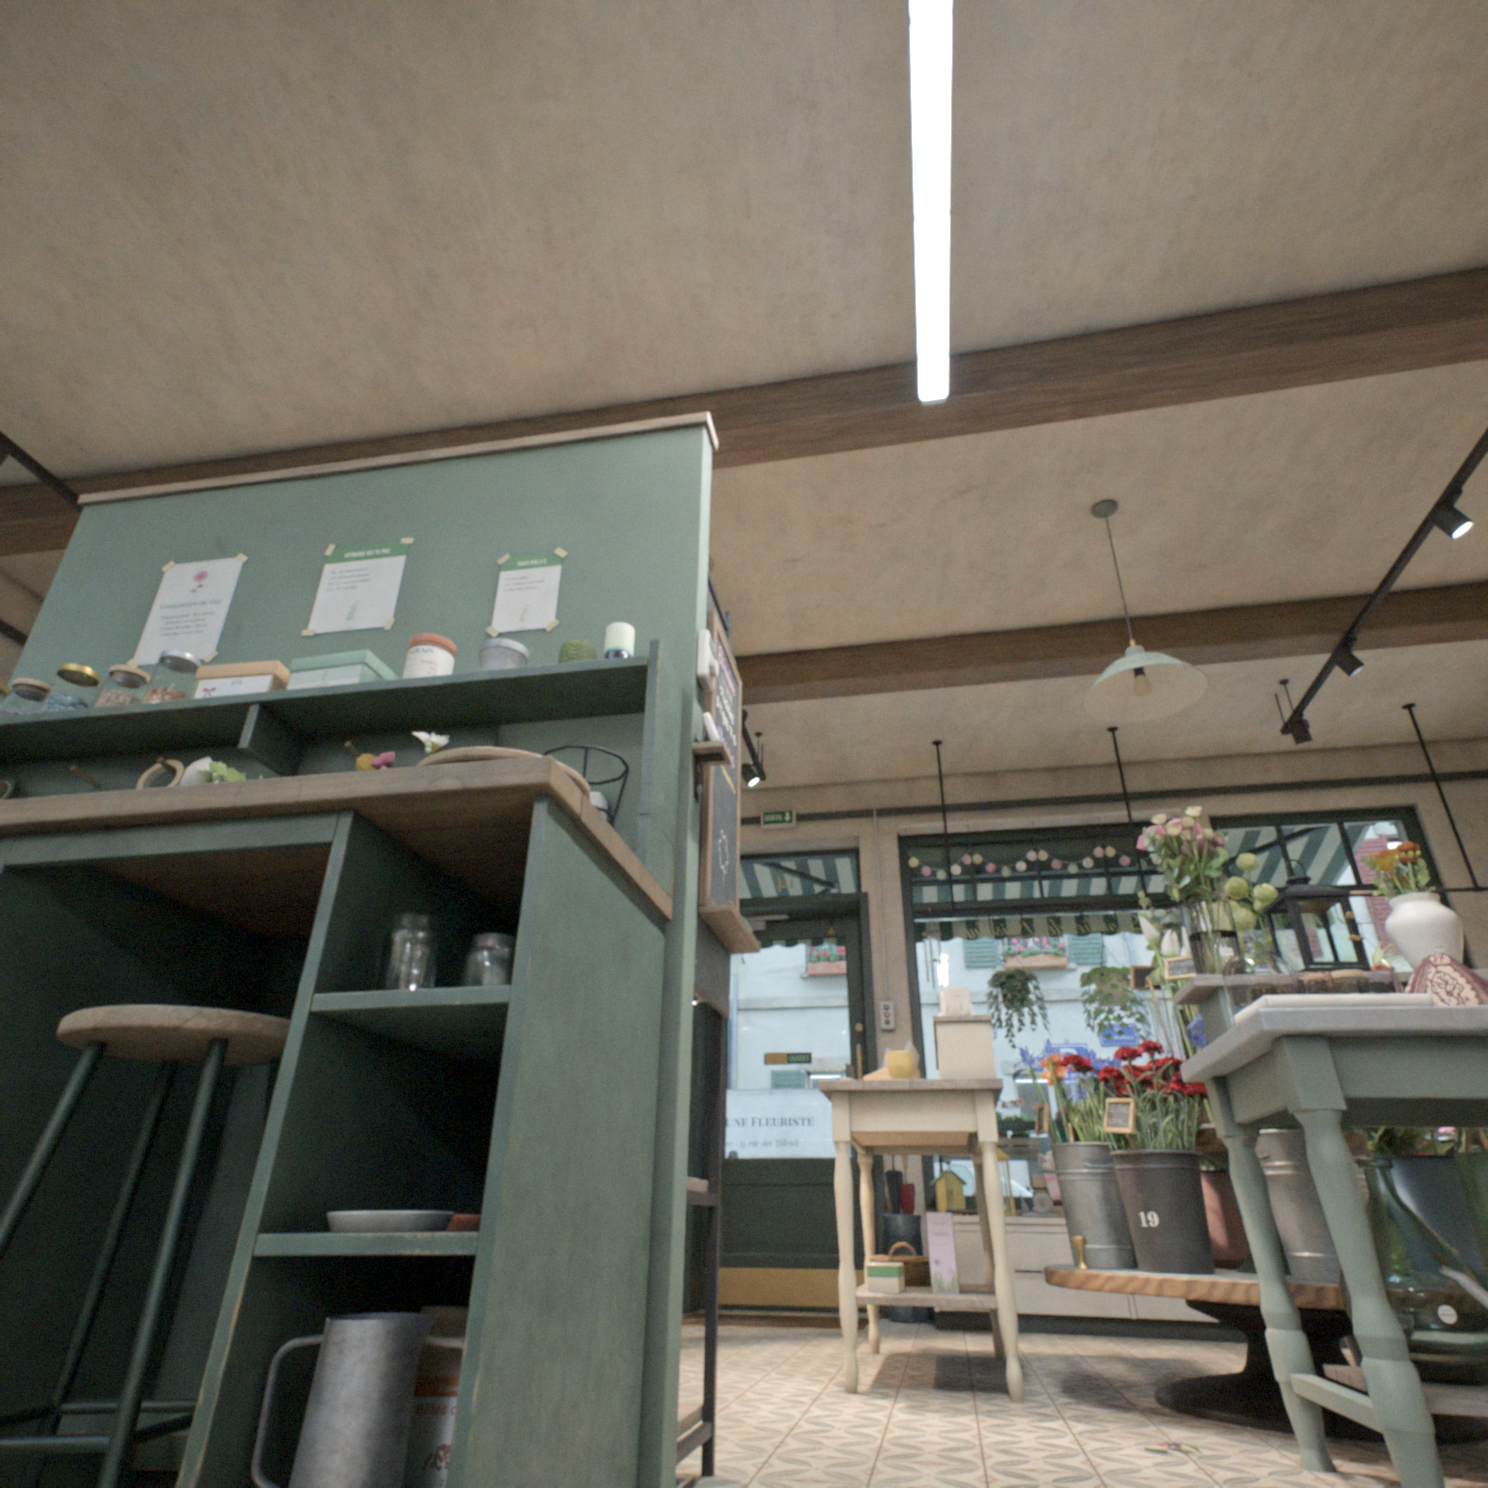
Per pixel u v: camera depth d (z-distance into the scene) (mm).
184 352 3206
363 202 2734
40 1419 1309
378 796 1204
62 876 1384
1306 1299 2087
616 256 2865
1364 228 2794
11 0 2333
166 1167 1529
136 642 2287
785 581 4275
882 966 5607
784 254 2854
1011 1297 2580
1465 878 5245
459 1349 1156
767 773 6083
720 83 2444
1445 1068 1667
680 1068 1592
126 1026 1165
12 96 2519
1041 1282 4296
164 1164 1526
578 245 2836
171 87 2484
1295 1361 1909
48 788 2081
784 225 2774
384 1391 988
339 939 1185
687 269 2900
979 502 3806
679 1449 1505
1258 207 2734
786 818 6105
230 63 2430
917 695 5178
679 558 2094
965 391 3082
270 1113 1069
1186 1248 2321
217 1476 945
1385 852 2353
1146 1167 2406
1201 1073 2131
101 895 1444
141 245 2870
